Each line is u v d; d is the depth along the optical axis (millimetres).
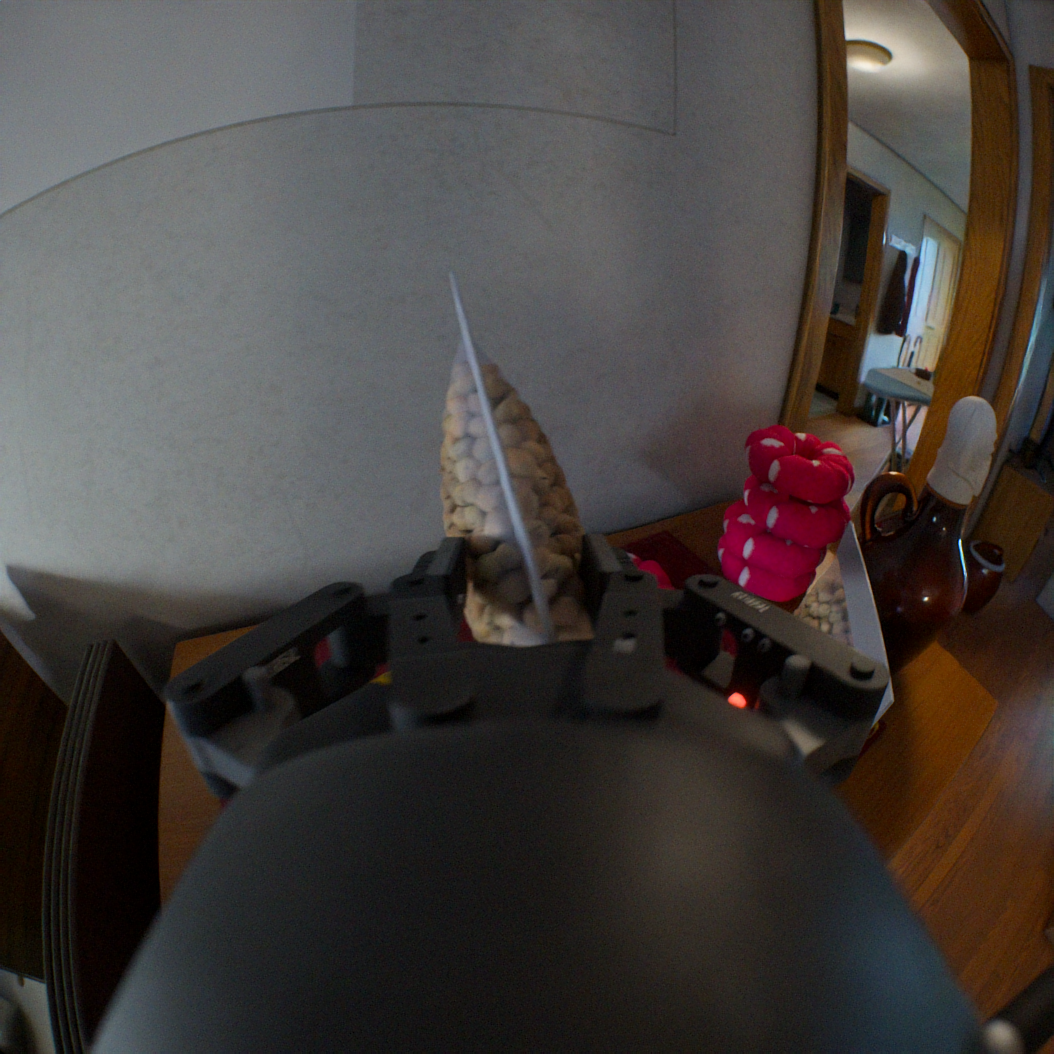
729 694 97
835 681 68
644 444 502
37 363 207
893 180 2336
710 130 329
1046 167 456
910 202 2522
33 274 174
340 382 341
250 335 290
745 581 422
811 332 496
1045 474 1573
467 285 341
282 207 251
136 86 142
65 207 164
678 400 489
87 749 211
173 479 314
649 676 63
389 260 306
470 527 159
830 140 353
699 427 524
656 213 363
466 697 59
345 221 277
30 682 254
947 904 596
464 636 392
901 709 303
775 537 393
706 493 591
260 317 287
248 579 390
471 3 204
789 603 425
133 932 148
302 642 88
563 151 304
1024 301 722
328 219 271
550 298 374
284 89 200
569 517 167
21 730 215
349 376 341
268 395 320
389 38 204
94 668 275
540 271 357
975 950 432
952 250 3089
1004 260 691
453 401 173
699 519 548
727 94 309
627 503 539
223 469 331
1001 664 1246
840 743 65
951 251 3106
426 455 406
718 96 309
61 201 159
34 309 187
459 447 167
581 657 84
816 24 266
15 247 153
